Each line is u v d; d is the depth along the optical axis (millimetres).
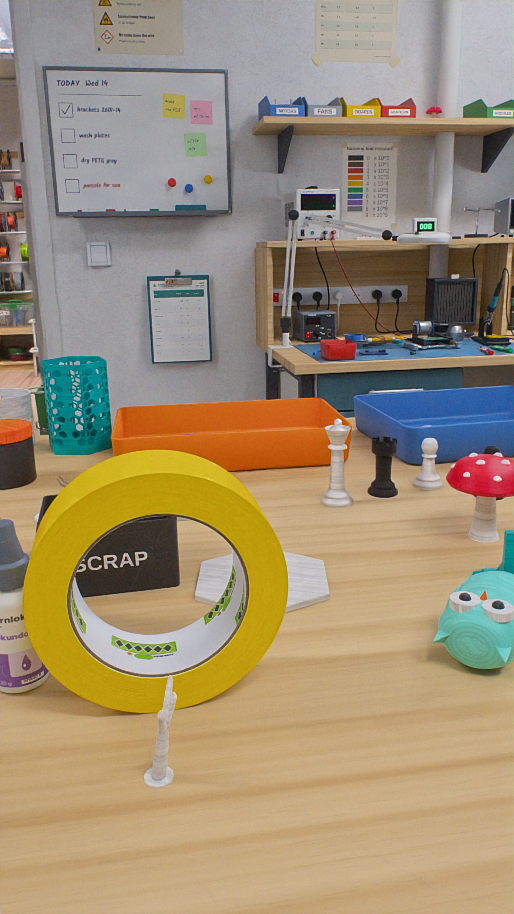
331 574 451
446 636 341
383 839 248
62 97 2352
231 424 784
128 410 765
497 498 575
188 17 2357
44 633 297
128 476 287
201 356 2638
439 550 483
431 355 2128
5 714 320
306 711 318
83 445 726
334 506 566
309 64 2456
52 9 2287
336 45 2453
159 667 319
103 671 307
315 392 2101
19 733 307
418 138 2584
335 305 2682
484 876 233
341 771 281
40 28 2296
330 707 320
